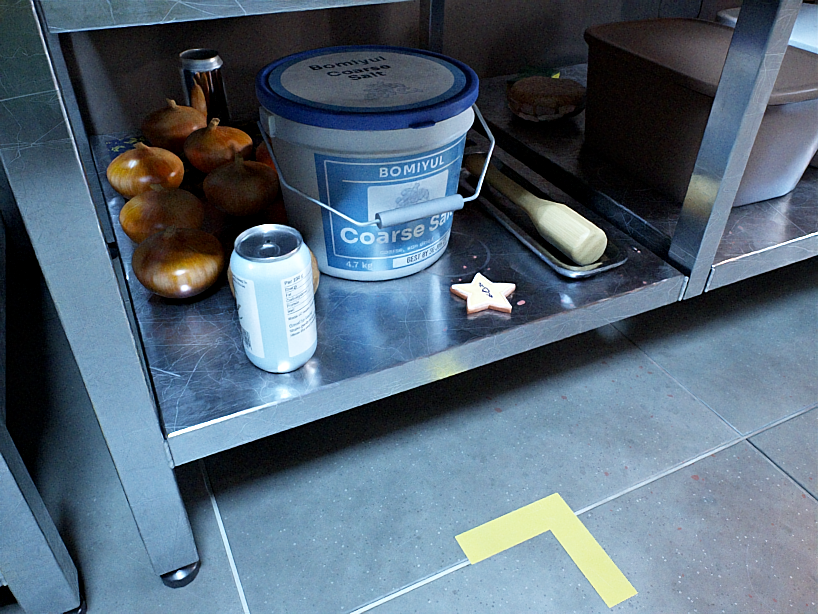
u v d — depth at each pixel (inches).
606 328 38.23
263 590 25.01
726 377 35.03
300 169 25.22
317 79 25.90
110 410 19.15
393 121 22.96
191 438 21.20
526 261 29.28
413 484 29.09
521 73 47.70
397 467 29.83
